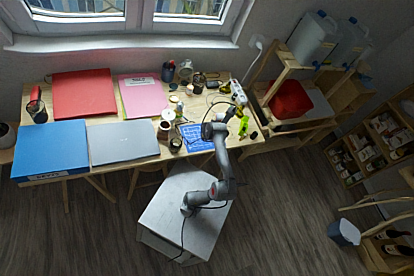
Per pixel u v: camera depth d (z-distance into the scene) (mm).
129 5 1085
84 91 1175
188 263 1347
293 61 1492
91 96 1178
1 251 1345
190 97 1426
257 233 1879
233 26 1452
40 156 936
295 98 1851
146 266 1530
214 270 1642
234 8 1308
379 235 2116
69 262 1393
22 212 1453
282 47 1543
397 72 2040
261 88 1856
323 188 2316
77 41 1122
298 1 1312
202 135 923
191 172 1276
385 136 2054
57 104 1100
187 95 1428
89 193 1664
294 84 1836
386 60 2102
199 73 1471
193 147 1245
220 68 1629
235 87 1554
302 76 2081
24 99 1098
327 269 1874
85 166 968
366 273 1957
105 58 1241
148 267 1530
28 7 978
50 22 1009
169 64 1401
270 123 1686
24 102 1090
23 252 1357
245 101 1495
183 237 1092
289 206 2095
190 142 1256
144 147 1138
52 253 1388
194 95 1444
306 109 1662
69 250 1429
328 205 2226
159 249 1493
